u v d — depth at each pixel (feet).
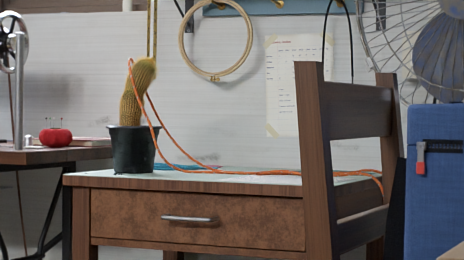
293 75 7.071
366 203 6.294
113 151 6.303
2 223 8.003
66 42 7.759
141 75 6.316
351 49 6.761
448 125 4.144
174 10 7.412
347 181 5.842
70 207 7.440
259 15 7.164
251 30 7.019
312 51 7.017
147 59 6.347
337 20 6.950
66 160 6.463
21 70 6.228
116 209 6.029
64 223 7.455
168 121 7.440
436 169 4.164
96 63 7.662
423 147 4.149
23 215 7.926
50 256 7.837
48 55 7.822
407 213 4.243
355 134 4.678
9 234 7.979
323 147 4.129
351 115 4.613
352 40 6.912
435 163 4.165
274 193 5.597
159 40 7.460
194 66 7.161
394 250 4.406
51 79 7.813
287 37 7.084
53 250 7.826
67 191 7.441
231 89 7.251
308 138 4.147
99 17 7.648
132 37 7.544
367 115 4.857
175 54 7.413
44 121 7.842
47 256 7.848
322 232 4.125
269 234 5.667
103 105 7.643
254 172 6.300
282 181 5.755
